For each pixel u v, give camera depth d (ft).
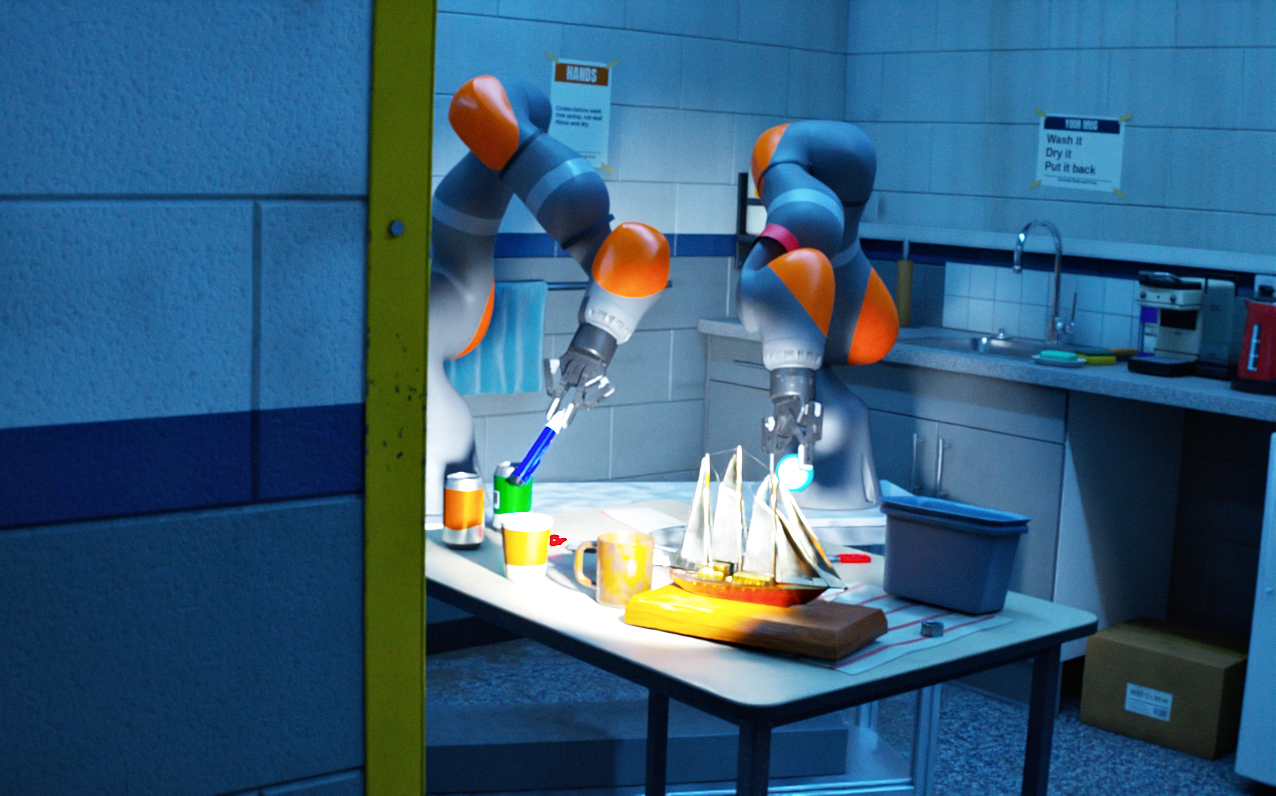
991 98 15.713
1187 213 14.081
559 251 15.139
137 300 3.552
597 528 9.167
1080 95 14.885
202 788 3.808
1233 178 13.686
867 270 10.298
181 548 3.700
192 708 3.767
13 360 3.383
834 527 10.278
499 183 9.672
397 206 3.931
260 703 3.883
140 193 3.520
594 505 10.400
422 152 3.954
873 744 11.400
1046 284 15.329
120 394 3.555
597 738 10.388
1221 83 13.694
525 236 14.871
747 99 16.359
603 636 7.033
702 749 10.539
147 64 3.486
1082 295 15.010
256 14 3.636
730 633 6.917
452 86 14.155
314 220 3.808
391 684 4.103
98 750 3.622
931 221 16.436
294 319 3.812
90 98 3.413
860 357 10.556
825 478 10.524
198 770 3.796
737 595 7.124
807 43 16.787
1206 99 13.829
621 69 15.302
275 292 3.769
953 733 13.125
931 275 16.487
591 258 9.473
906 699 13.986
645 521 9.333
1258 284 13.411
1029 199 15.466
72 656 3.556
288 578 3.891
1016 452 13.473
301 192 3.775
